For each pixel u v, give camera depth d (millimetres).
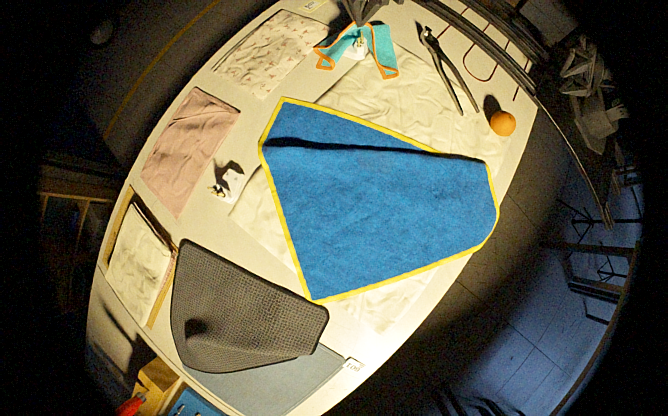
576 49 177
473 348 1058
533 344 1051
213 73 351
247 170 341
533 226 1095
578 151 308
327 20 357
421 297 332
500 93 350
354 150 329
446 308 1074
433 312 1073
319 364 323
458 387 1043
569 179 1110
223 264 331
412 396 1043
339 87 347
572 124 312
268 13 359
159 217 338
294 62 346
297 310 327
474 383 1042
